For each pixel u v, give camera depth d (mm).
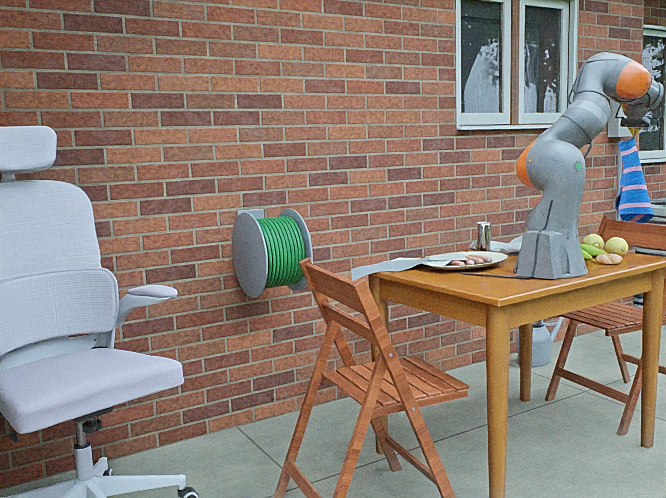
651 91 2431
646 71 2174
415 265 2417
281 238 2471
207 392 2722
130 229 2480
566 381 3202
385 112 3022
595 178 3848
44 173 2302
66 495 1962
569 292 2108
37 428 1671
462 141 3284
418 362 2230
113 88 2389
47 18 2251
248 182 2708
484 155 3372
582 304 2155
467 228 3369
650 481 2248
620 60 2191
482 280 2115
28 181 2169
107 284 2140
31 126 2143
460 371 3393
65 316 2142
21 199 2143
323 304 2154
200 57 2543
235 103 2639
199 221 2618
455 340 3416
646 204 2819
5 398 1766
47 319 2111
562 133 2169
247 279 2566
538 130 3555
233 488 2298
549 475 2312
